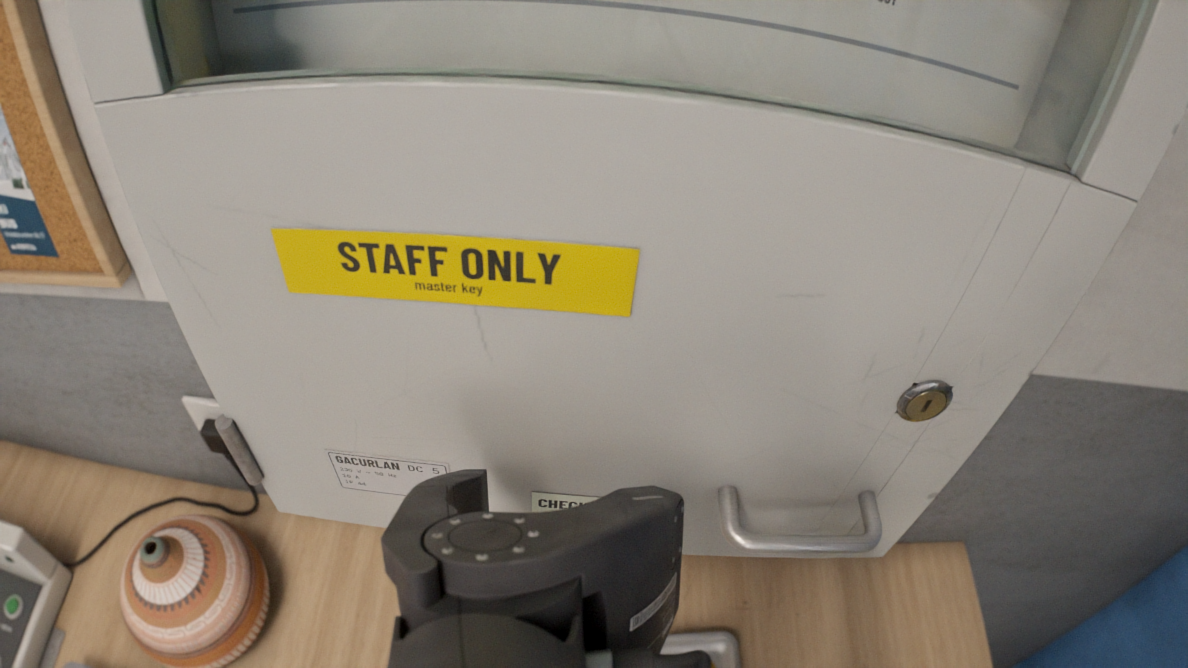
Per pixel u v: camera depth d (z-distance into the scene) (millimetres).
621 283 255
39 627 555
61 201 411
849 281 247
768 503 372
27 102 342
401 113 205
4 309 536
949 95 265
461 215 236
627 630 232
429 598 190
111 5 167
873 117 206
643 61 272
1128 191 196
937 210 218
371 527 744
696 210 229
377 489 384
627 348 283
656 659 217
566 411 317
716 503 373
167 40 190
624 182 222
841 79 269
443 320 276
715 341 277
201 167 220
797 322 265
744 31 257
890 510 376
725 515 347
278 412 334
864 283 247
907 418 303
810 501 369
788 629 684
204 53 254
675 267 249
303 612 660
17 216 420
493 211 234
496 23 262
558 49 270
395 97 201
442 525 221
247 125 207
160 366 588
